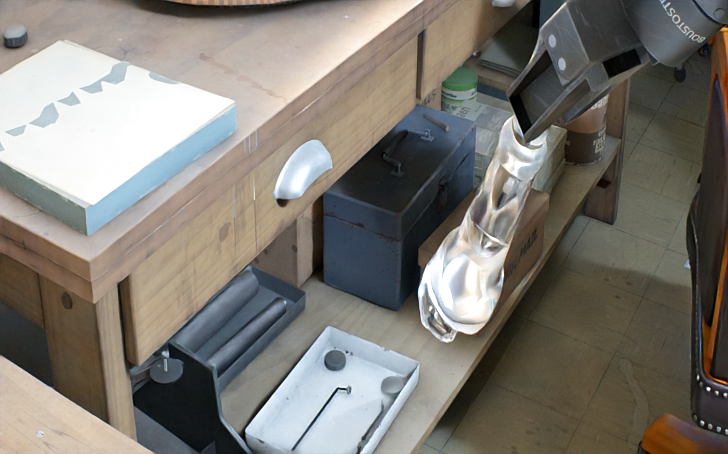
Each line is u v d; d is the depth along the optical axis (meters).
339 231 2.101
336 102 1.288
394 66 1.406
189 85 1.123
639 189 2.923
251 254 1.186
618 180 2.731
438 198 2.180
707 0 0.485
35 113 1.073
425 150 2.215
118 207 0.966
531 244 2.183
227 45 1.269
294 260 2.132
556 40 0.496
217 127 1.068
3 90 1.118
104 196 0.943
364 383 1.926
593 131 2.535
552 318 2.455
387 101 1.408
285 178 1.206
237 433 1.818
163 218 0.992
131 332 1.027
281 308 2.053
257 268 2.151
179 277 1.072
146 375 1.661
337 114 1.296
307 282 2.173
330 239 2.119
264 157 1.129
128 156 1.001
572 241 2.712
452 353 1.996
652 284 2.562
